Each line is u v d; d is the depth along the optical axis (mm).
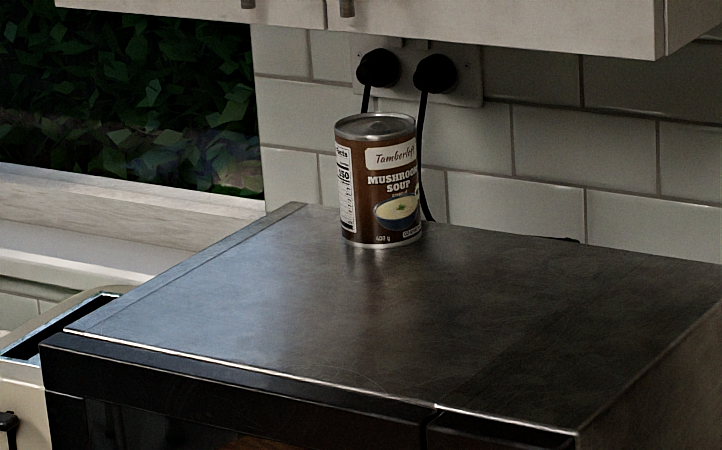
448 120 1934
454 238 1827
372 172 1788
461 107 1921
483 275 1735
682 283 1685
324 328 1647
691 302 1645
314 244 1838
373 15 1545
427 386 1524
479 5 1490
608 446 1480
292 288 1737
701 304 1639
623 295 1669
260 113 2058
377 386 1530
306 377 1557
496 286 1708
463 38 1507
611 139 1842
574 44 1456
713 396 1654
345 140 1789
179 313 1700
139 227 2309
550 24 1462
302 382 1552
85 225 2356
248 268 1791
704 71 1767
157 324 1680
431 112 1942
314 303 1700
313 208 1933
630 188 1848
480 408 1480
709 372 1638
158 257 2261
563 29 1457
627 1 1421
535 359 1558
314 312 1681
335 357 1589
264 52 2029
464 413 1482
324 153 2033
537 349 1576
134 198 2312
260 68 2039
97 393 1644
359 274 1758
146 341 1646
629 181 1846
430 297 1695
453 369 1551
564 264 1746
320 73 1999
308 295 1719
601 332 1599
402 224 1810
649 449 1550
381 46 1937
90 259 2270
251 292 1735
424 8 1517
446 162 1952
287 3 1586
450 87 1908
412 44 1916
